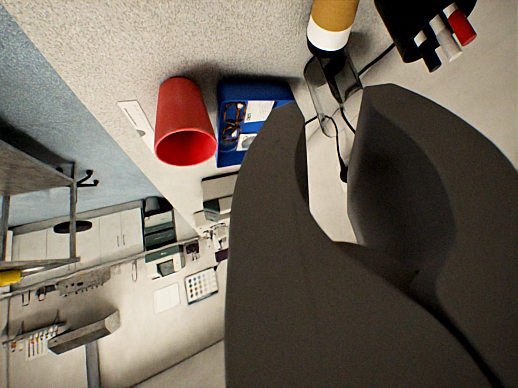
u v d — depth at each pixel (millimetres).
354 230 105
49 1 138
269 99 299
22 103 978
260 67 286
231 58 255
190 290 3375
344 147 488
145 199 3128
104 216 2747
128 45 195
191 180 628
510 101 202
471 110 240
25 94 942
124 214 2855
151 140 359
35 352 2395
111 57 199
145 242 2873
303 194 83
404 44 201
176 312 3209
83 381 2514
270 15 217
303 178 78
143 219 2952
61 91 1015
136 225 2875
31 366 2339
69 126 1256
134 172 2178
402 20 194
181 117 222
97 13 160
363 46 309
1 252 1269
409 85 315
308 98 405
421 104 52
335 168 533
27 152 1309
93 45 181
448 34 182
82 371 2542
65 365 2488
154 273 2806
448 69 258
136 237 2830
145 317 3026
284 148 59
